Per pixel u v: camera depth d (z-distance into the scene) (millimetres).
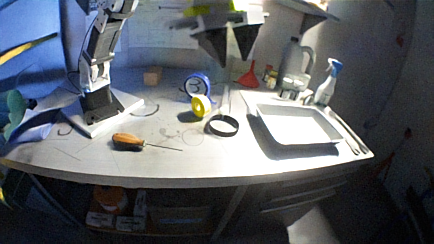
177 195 644
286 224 957
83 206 939
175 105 589
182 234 783
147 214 838
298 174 436
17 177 356
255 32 250
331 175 514
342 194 1288
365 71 1072
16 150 284
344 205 1219
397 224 925
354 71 1064
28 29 481
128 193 917
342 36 872
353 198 1282
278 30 839
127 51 801
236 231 831
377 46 919
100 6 248
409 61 932
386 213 1079
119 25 329
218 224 736
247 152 451
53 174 306
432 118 705
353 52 954
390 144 1287
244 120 573
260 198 582
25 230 567
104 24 285
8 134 394
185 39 817
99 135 415
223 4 202
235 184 408
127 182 348
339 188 1388
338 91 1173
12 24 397
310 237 988
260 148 471
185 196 646
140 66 869
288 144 450
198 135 480
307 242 955
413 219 602
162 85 705
